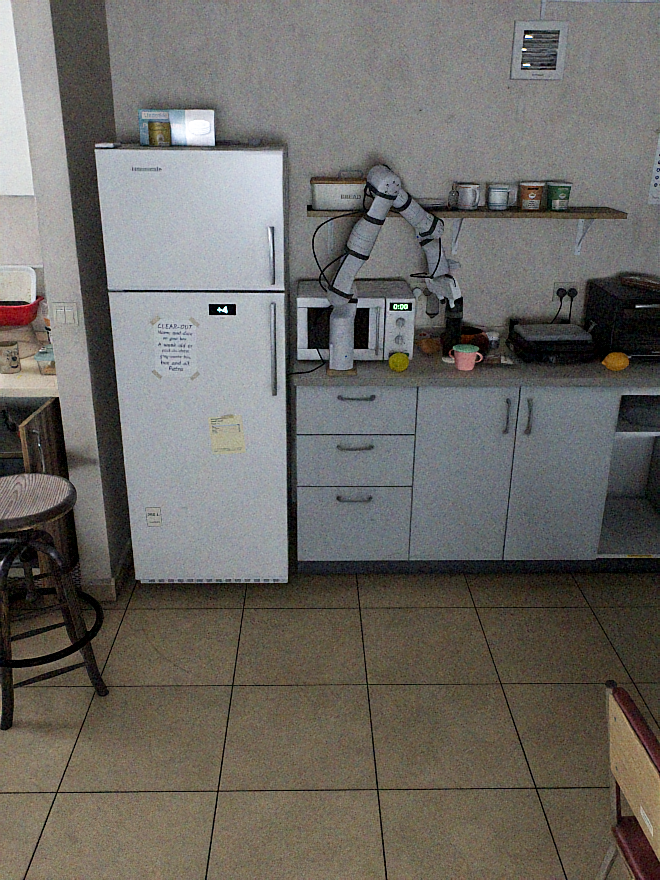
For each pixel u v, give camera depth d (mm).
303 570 3369
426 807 2235
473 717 2574
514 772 2358
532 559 3296
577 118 3223
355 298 2940
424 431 3075
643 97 3199
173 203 2647
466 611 3130
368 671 2785
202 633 2982
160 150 2585
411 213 2820
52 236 2655
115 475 3206
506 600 3204
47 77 2476
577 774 2353
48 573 2704
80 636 2578
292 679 2741
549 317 3526
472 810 2227
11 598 2758
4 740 2462
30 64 2462
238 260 2721
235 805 2236
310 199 3319
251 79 3146
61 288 2719
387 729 2520
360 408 3035
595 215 3126
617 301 3066
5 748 2431
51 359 2974
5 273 3365
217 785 2303
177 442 2964
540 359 3133
